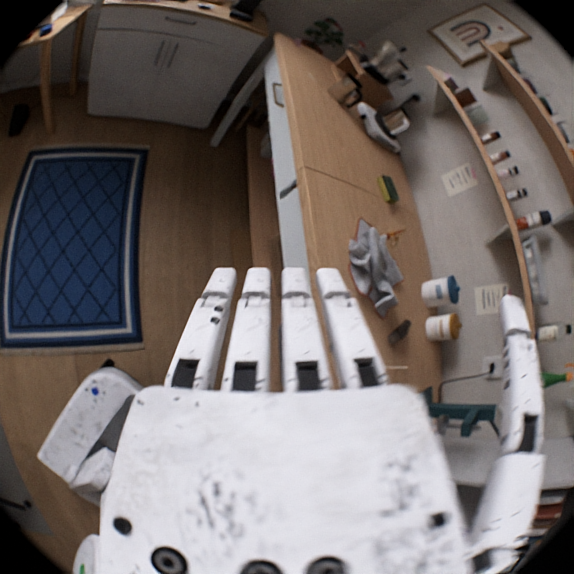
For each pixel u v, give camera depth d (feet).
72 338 2.726
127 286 3.417
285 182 2.307
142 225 3.713
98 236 3.209
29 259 2.385
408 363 2.287
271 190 4.465
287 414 0.179
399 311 2.320
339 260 1.922
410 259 2.671
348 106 2.546
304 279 0.429
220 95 3.644
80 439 1.686
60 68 1.960
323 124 2.242
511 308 0.286
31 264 2.406
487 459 1.719
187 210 4.248
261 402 0.188
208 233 4.429
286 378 0.248
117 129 3.503
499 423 2.040
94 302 3.048
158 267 3.791
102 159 3.303
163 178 4.037
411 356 2.341
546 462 1.033
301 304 0.366
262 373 0.248
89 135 3.130
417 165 3.132
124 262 3.439
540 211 1.588
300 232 2.117
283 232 2.331
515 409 0.166
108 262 3.274
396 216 2.678
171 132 4.226
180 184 4.230
